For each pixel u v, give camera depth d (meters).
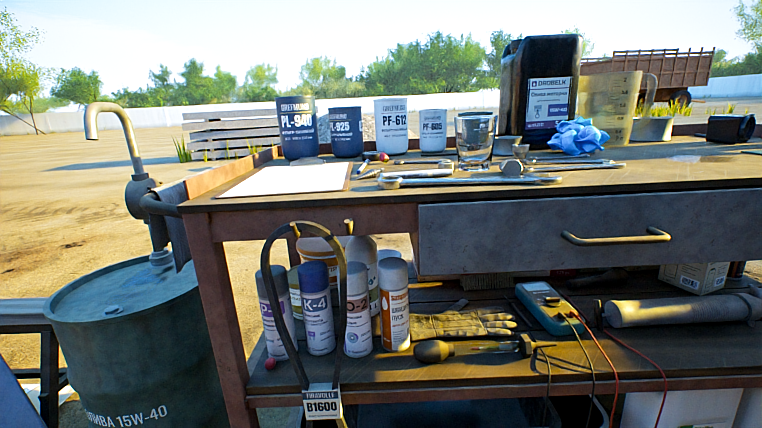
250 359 0.778
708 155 0.731
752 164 0.625
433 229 0.560
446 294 0.958
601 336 0.759
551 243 0.567
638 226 0.558
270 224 0.570
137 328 0.803
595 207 0.549
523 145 0.754
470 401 1.040
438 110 0.933
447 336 0.772
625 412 0.848
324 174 0.728
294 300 0.861
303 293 0.711
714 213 0.552
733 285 0.927
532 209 0.550
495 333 0.767
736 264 0.939
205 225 0.566
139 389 0.829
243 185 0.661
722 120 0.858
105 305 0.858
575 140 0.812
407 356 0.730
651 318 0.747
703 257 0.574
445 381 0.667
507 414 0.991
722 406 0.730
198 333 0.914
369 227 0.571
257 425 0.727
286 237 0.576
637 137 0.989
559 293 0.933
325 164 0.861
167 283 0.954
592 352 0.713
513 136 0.901
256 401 0.676
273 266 0.729
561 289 0.952
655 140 0.962
